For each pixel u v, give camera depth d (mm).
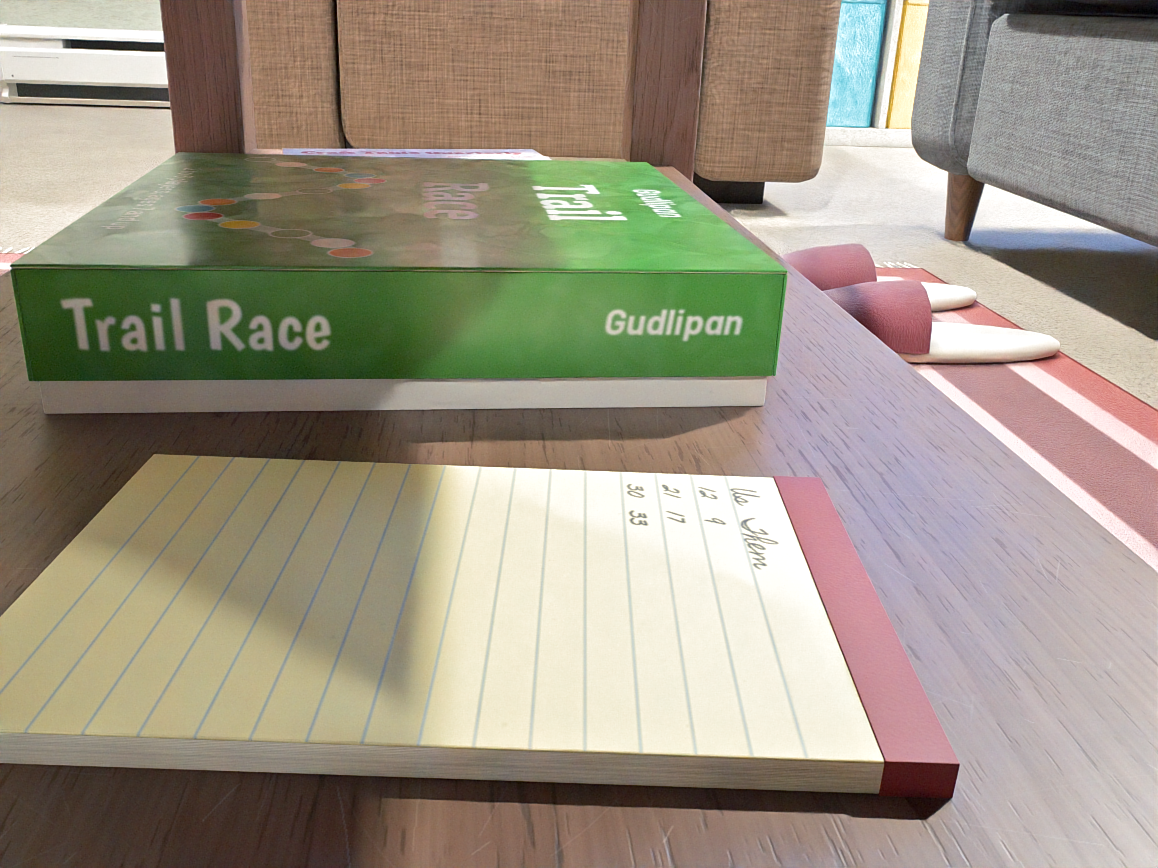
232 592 249
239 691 215
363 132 1451
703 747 204
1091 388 876
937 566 291
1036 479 349
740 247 412
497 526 285
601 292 374
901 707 218
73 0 2465
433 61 1415
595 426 376
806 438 374
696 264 382
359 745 202
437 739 203
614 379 390
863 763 203
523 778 204
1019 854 193
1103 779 212
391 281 363
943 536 308
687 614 248
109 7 2478
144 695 212
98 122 2257
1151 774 214
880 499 330
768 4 1447
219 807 195
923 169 2095
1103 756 219
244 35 935
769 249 660
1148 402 868
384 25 1397
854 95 2374
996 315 1077
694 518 294
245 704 211
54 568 256
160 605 243
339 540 275
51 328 353
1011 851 193
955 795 206
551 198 495
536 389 387
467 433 366
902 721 213
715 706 216
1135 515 655
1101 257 1389
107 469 327
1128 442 768
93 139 2020
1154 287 1244
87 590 247
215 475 308
